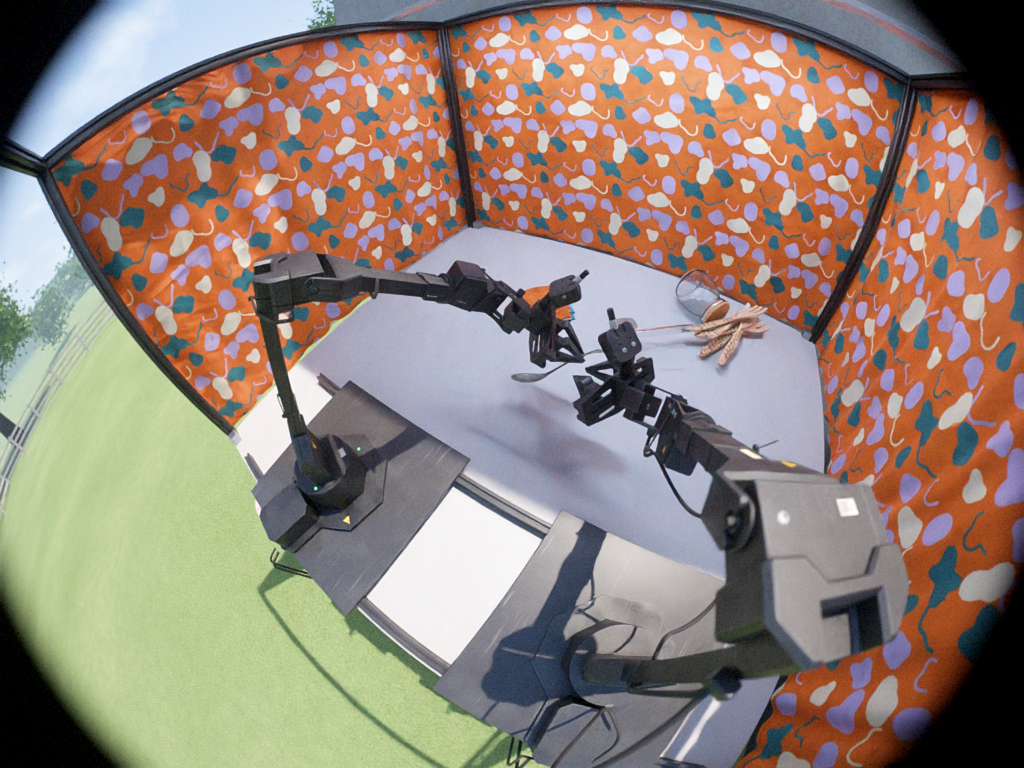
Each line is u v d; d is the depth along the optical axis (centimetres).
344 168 71.1
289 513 46.5
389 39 54.0
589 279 94.7
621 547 44.9
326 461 49.6
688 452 25.2
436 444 60.6
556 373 72.5
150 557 107.9
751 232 68.5
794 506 8.7
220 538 128.7
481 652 35.9
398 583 45.8
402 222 98.2
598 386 47.8
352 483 50.7
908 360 25.9
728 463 14.4
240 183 48.0
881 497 25.1
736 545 9.7
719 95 46.1
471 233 122.0
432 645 38.5
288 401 37.6
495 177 104.7
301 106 49.5
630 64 52.5
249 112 39.7
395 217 94.9
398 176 87.1
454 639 39.3
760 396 61.9
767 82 35.5
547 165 92.0
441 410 68.8
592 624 36.8
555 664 33.2
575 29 50.2
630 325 41.2
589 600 40.0
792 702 16.1
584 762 18.9
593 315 83.9
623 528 49.3
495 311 56.3
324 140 60.7
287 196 60.8
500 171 101.6
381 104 67.2
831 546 6.8
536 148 88.9
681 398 37.5
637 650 28.2
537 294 87.5
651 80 53.8
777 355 69.2
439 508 54.9
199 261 47.4
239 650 84.9
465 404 69.3
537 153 90.3
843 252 50.0
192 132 30.8
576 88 65.7
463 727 74.7
